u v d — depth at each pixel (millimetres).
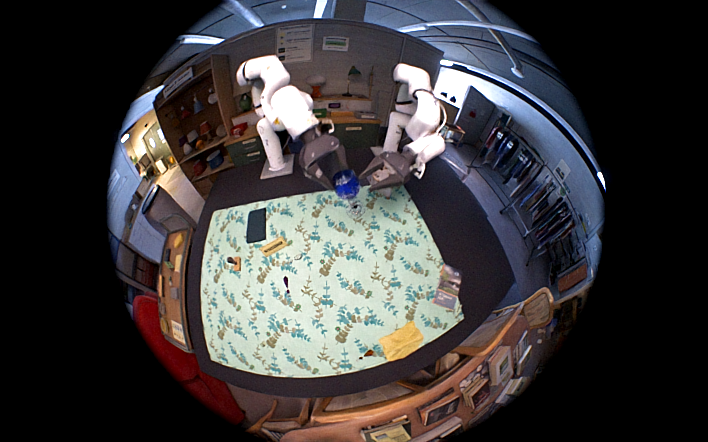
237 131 959
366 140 1517
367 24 626
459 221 672
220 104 729
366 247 545
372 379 240
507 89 1655
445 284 452
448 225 648
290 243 518
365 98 1379
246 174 725
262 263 452
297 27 513
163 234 556
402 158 377
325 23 556
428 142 357
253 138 1059
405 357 295
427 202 725
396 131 750
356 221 610
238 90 781
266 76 247
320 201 654
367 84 1405
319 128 1792
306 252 506
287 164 776
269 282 416
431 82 1422
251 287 388
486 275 484
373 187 374
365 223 609
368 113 1294
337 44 849
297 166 793
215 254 420
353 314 393
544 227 1003
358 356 300
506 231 1791
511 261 1404
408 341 317
